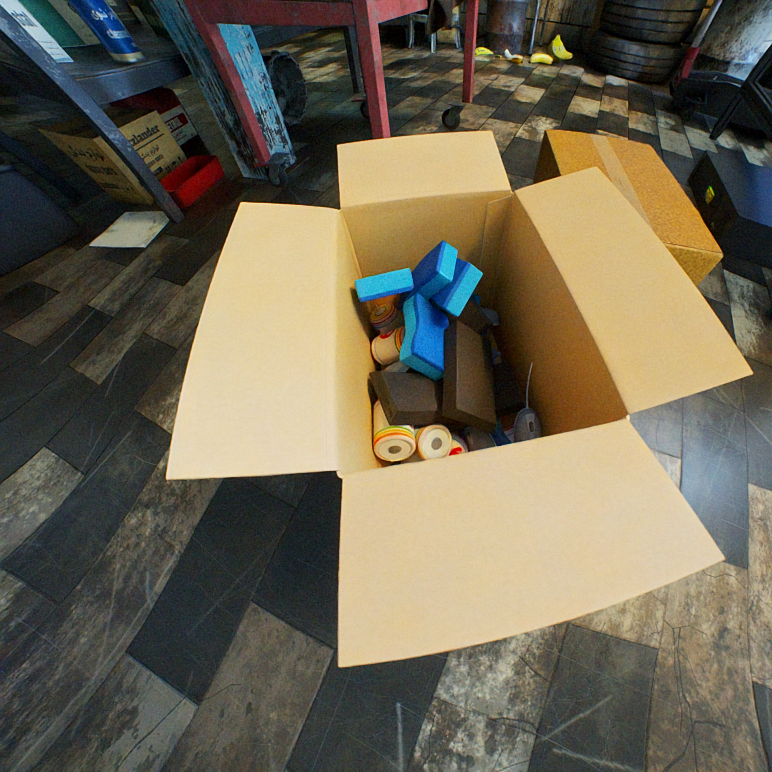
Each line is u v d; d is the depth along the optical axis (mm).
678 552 149
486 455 208
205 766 288
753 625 359
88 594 361
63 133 682
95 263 711
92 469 447
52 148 1081
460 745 304
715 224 751
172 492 439
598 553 154
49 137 701
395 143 366
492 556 159
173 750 294
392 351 430
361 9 399
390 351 431
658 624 367
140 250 730
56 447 462
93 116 535
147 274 681
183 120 967
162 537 405
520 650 358
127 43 554
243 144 771
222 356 213
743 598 376
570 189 338
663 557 148
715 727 310
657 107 1328
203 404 191
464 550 162
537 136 1029
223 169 931
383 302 504
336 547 416
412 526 174
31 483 431
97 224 805
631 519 167
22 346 572
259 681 328
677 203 576
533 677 342
